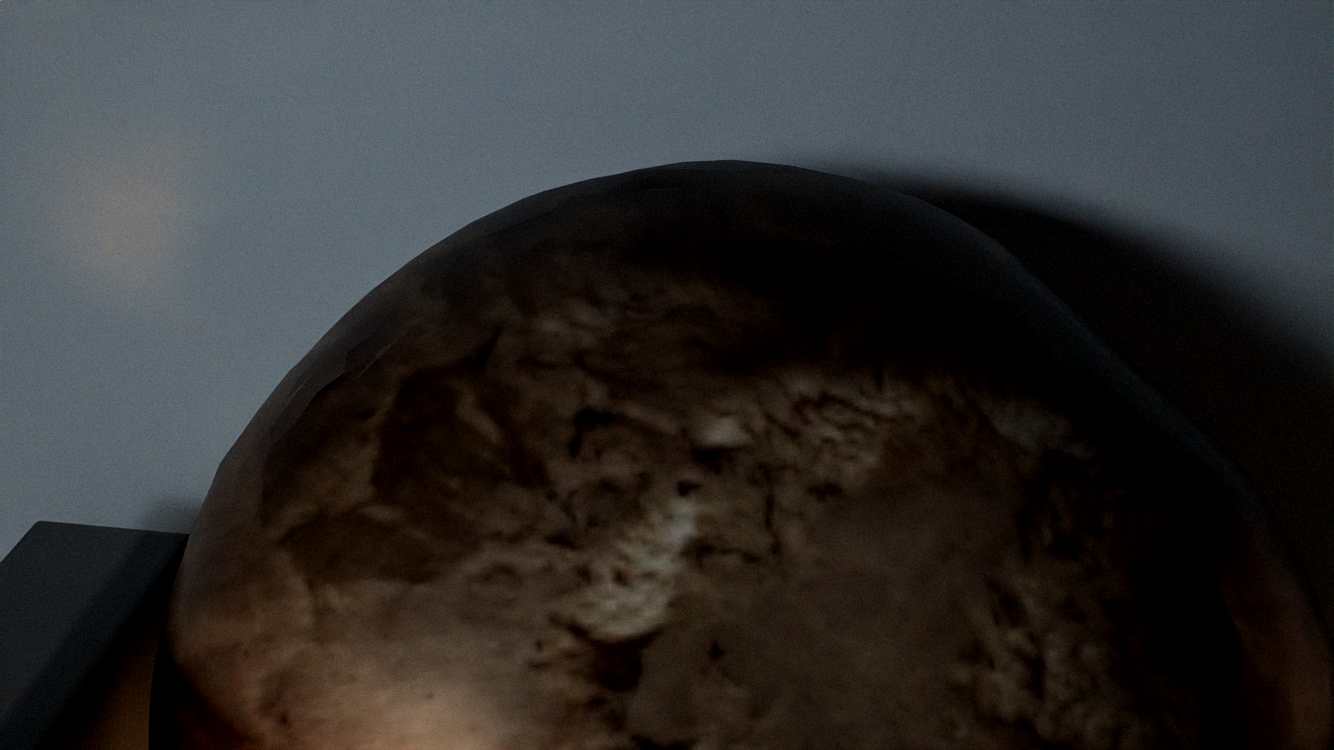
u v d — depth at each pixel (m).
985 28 0.125
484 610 0.100
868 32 0.125
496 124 0.126
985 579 0.102
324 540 0.104
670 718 0.099
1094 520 0.104
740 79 0.125
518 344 0.106
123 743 0.112
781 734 0.099
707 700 0.099
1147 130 0.126
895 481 0.103
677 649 0.100
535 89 0.126
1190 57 0.125
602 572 0.100
